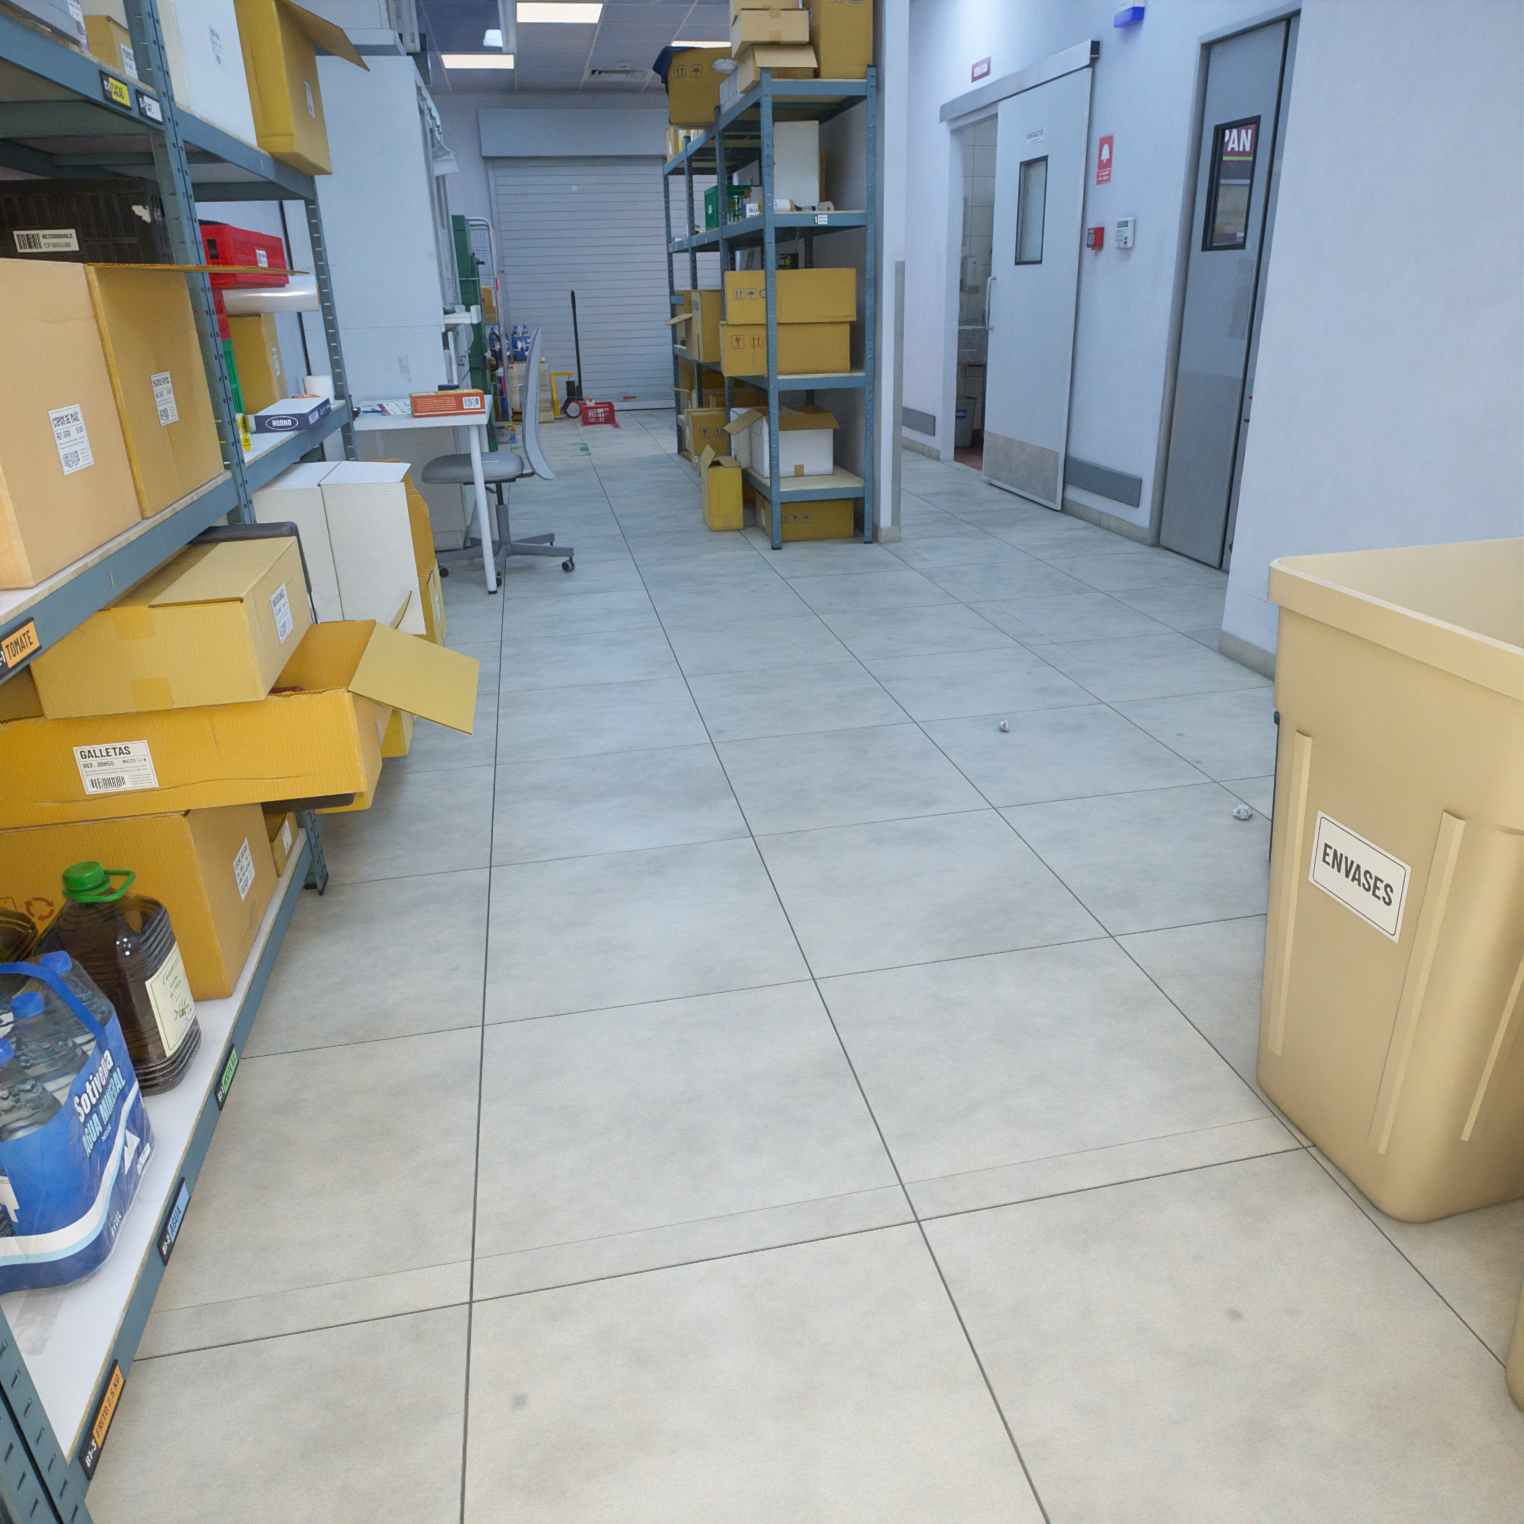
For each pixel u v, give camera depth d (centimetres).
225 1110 177.1
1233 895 231.0
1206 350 475.2
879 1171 161.8
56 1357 118.4
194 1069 163.2
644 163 1095.8
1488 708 119.0
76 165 246.4
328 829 270.3
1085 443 583.1
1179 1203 154.5
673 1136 169.6
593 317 1139.7
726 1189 159.3
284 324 478.3
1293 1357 131.7
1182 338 491.7
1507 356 255.3
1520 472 255.4
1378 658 133.7
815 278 507.1
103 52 184.8
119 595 157.9
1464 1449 120.4
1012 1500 117.1
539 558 538.7
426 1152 167.5
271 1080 183.8
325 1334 138.1
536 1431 125.7
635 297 1140.6
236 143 232.2
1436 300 273.8
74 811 163.5
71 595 130.4
